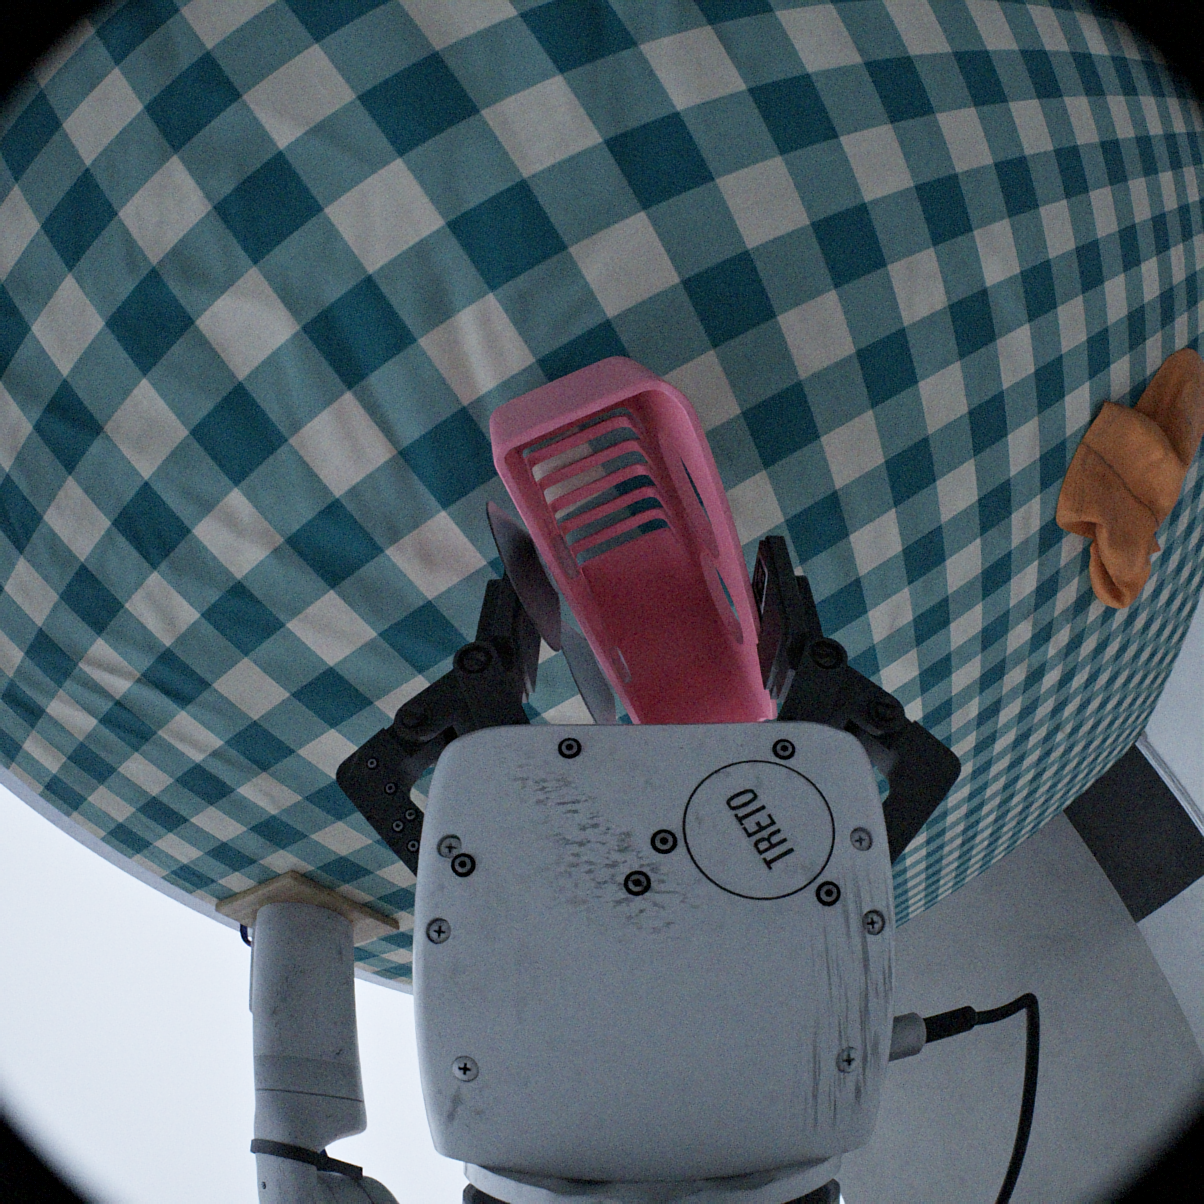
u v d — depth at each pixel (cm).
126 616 23.3
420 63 13.5
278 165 14.5
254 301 17.5
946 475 30.4
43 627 21.8
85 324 15.0
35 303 13.2
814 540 31.0
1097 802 131.2
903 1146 109.4
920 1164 100.6
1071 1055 98.5
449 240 18.4
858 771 11.4
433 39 13.0
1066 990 116.7
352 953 41.1
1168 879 92.4
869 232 21.0
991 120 17.2
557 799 11.3
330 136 14.5
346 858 38.7
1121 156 17.7
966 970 144.8
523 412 15.3
